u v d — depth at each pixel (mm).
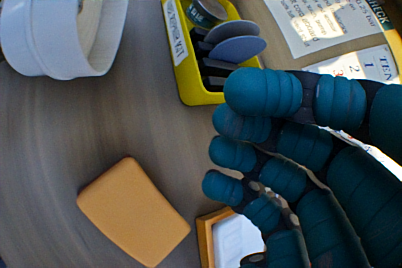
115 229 80
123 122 128
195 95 150
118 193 88
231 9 232
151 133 146
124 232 84
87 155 102
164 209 108
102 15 93
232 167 61
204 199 176
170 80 167
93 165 104
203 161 183
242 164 59
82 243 79
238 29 155
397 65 97
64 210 77
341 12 156
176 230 111
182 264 138
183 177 162
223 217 144
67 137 91
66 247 66
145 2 150
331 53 219
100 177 90
